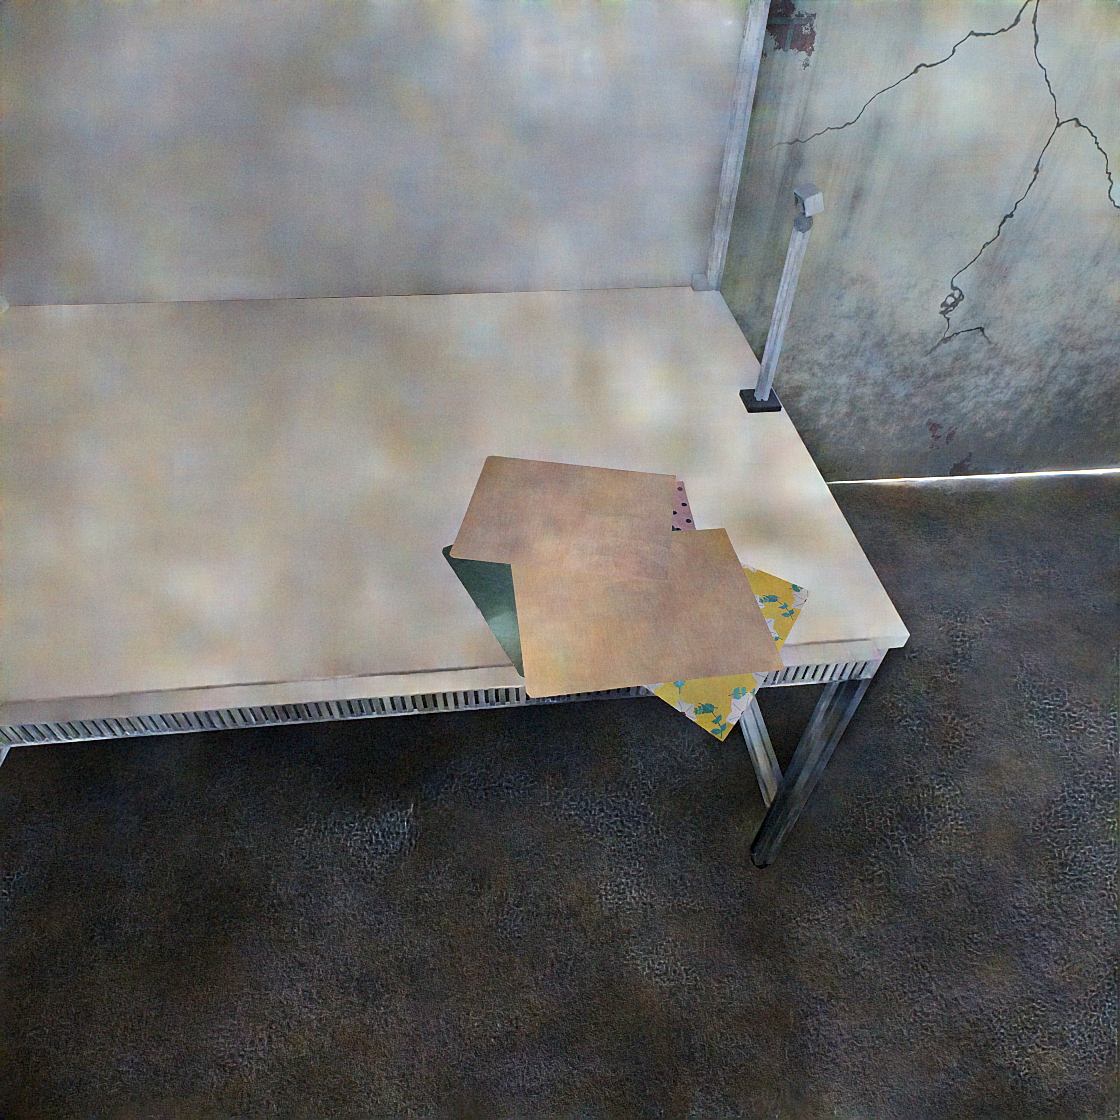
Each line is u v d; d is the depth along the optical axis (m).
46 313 1.491
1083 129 1.650
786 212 1.721
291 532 1.047
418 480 1.133
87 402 1.270
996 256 1.844
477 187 1.435
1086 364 2.100
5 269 1.460
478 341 1.439
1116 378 2.144
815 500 1.112
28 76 1.245
